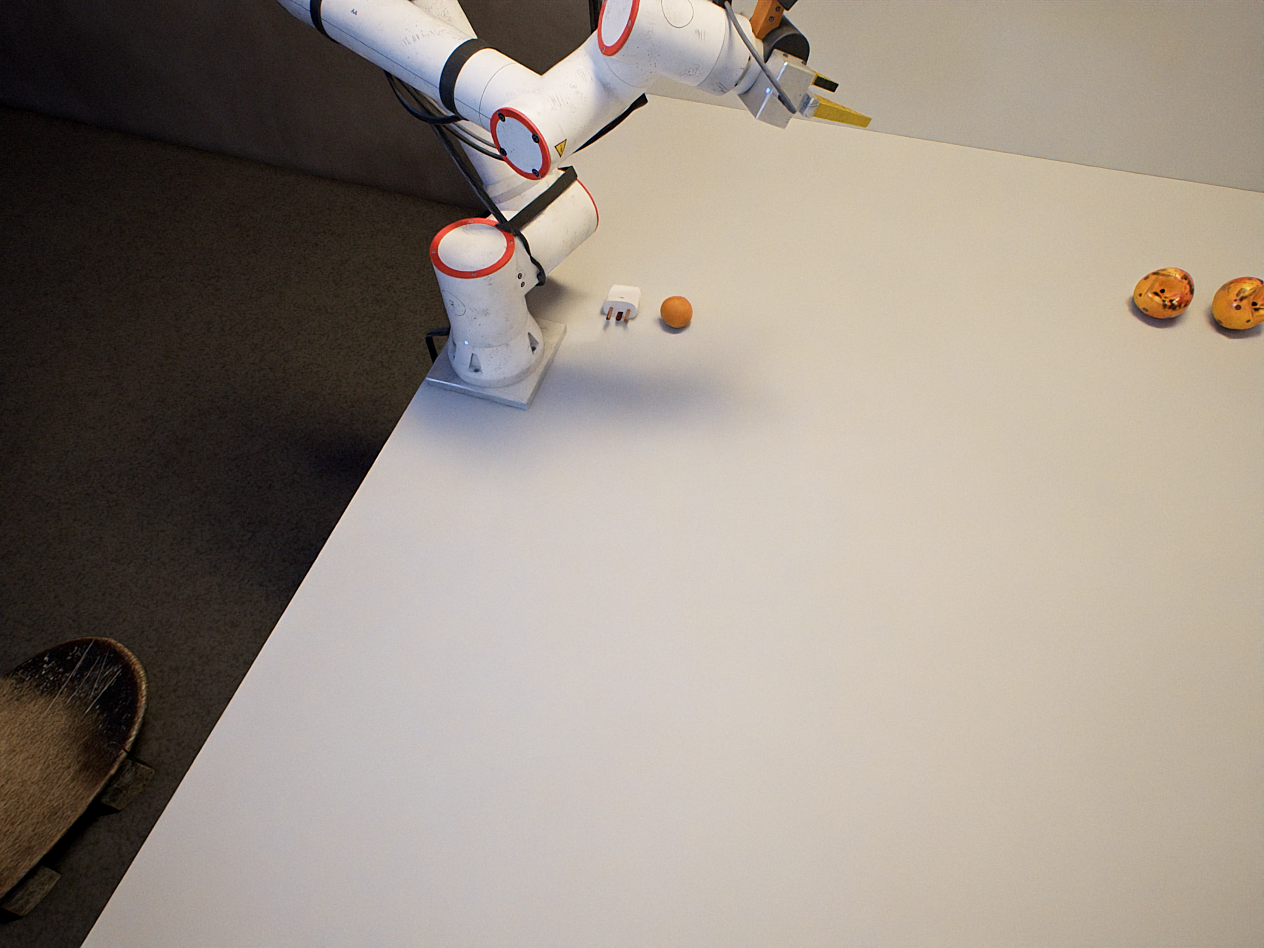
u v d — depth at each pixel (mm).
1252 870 963
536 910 966
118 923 977
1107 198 1554
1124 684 1078
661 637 1135
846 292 1457
